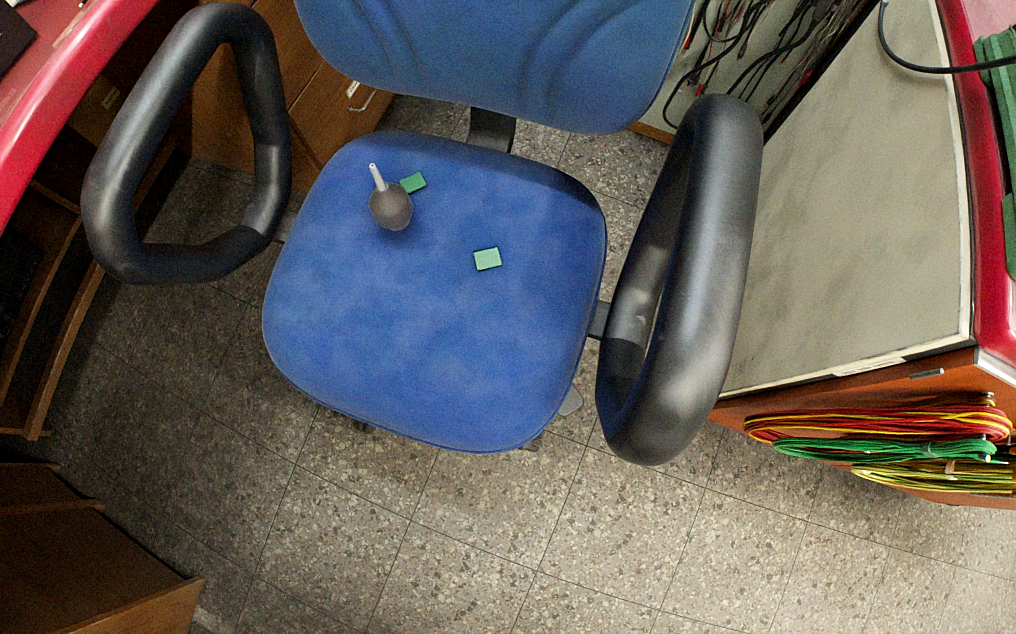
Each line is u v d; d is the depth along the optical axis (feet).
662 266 1.851
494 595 3.001
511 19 1.377
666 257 1.827
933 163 1.144
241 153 3.392
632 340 1.903
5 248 2.484
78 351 3.447
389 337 1.921
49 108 1.046
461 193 2.095
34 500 2.469
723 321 1.004
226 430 3.289
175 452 3.238
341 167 2.126
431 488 3.194
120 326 3.504
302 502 3.161
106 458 3.210
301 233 2.047
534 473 3.217
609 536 3.098
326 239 2.025
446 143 2.191
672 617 2.933
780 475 3.173
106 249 1.233
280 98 1.827
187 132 3.342
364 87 3.219
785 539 3.048
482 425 1.872
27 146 1.021
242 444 3.263
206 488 3.172
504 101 1.786
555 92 1.609
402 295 1.979
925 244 1.123
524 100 1.729
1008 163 0.843
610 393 1.498
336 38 1.588
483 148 2.210
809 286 1.828
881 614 2.836
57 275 3.644
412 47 1.603
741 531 3.078
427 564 3.058
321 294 1.960
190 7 1.701
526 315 1.930
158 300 3.560
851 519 3.060
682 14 1.199
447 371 1.881
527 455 3.249
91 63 1.124
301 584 3.006
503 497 3.177
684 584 2.994
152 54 2.223
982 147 0.953
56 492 2.765
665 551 3.060
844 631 2.824
